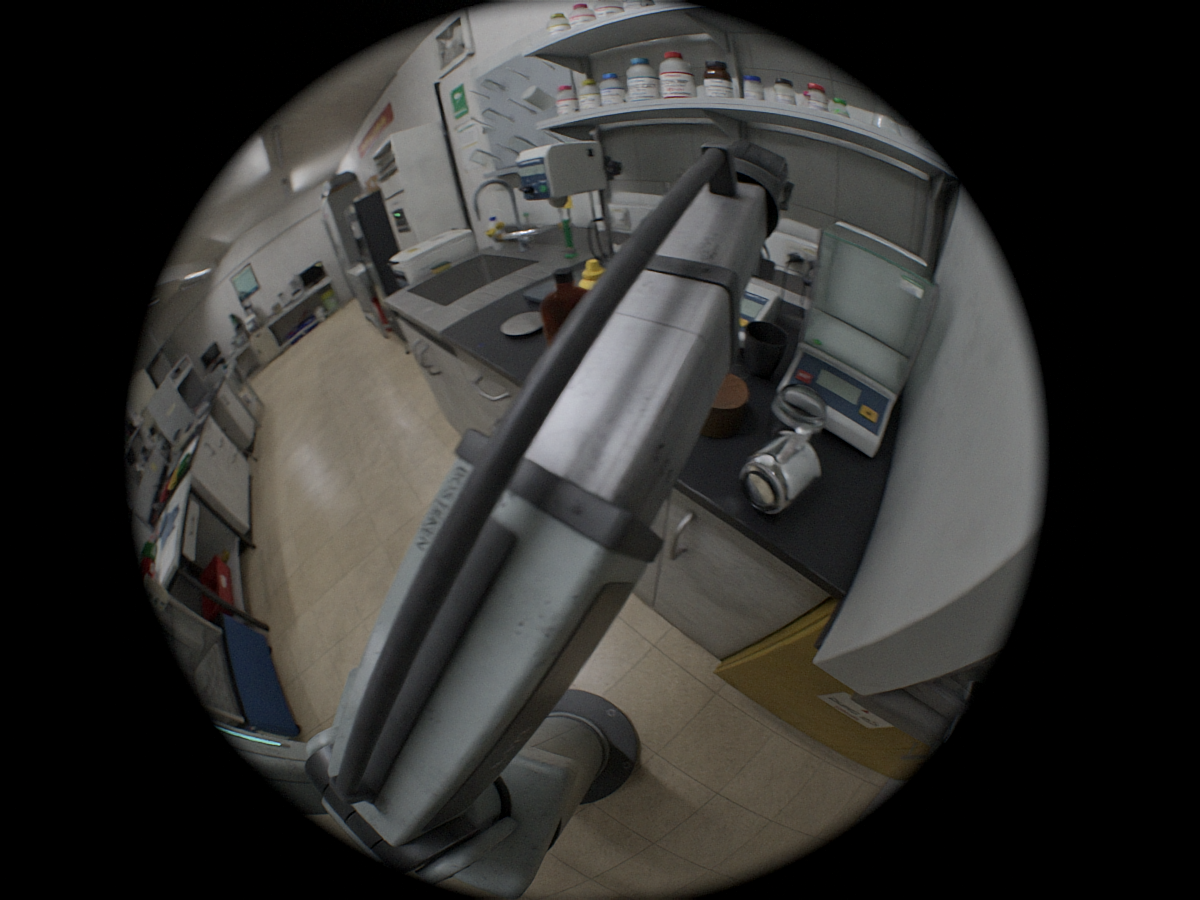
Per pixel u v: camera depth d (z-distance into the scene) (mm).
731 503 427
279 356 3980
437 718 117
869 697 210
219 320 2931
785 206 231
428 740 113
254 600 1251
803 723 609
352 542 1506
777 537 384
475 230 1649
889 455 424
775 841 396
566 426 158
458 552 115
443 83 841
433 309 1001
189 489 960
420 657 129
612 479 142
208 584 1006
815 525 382
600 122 649
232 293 2930
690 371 151
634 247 137
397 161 1087
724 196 198
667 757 790
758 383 570
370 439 2024
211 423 1481
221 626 734
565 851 532
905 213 342
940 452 216
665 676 1000
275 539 1557
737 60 308
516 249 1332
